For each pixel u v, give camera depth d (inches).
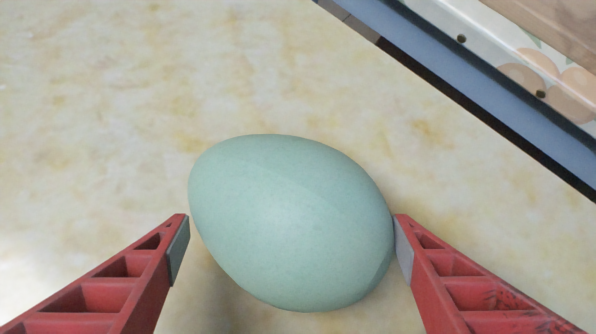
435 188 8.11
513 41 13.87
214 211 5.64
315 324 6.97
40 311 4.14
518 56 13.80
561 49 13.74
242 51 8.84
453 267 5.29
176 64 8.57
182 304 6.88
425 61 18.25
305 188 5.31
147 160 7.74
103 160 7.65
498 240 7.84
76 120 7.89
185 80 8.45
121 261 5.10
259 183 5.42
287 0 9.48
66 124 7.84
